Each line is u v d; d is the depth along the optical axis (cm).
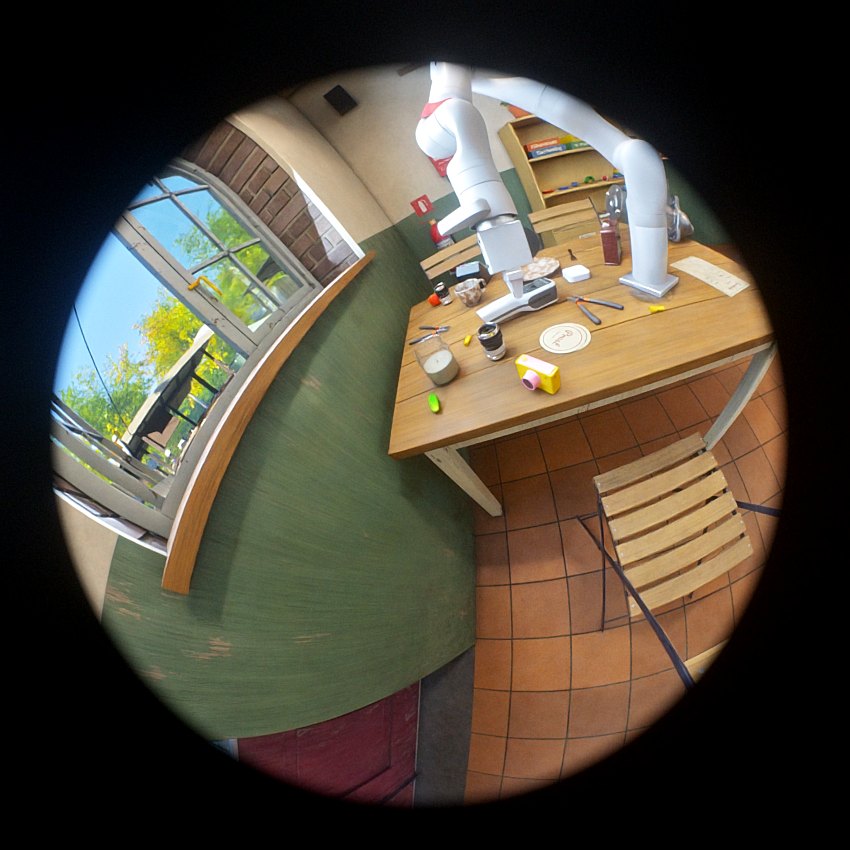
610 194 33.2
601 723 25.4
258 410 30.8
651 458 40.4
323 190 61.5
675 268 27.7
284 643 21.5
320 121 62.0
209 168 29.5
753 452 33.0
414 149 90.9
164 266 29.1
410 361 65.6
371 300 74.3
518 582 78.7
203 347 287.2
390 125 72.9
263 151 34.2
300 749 20.9
